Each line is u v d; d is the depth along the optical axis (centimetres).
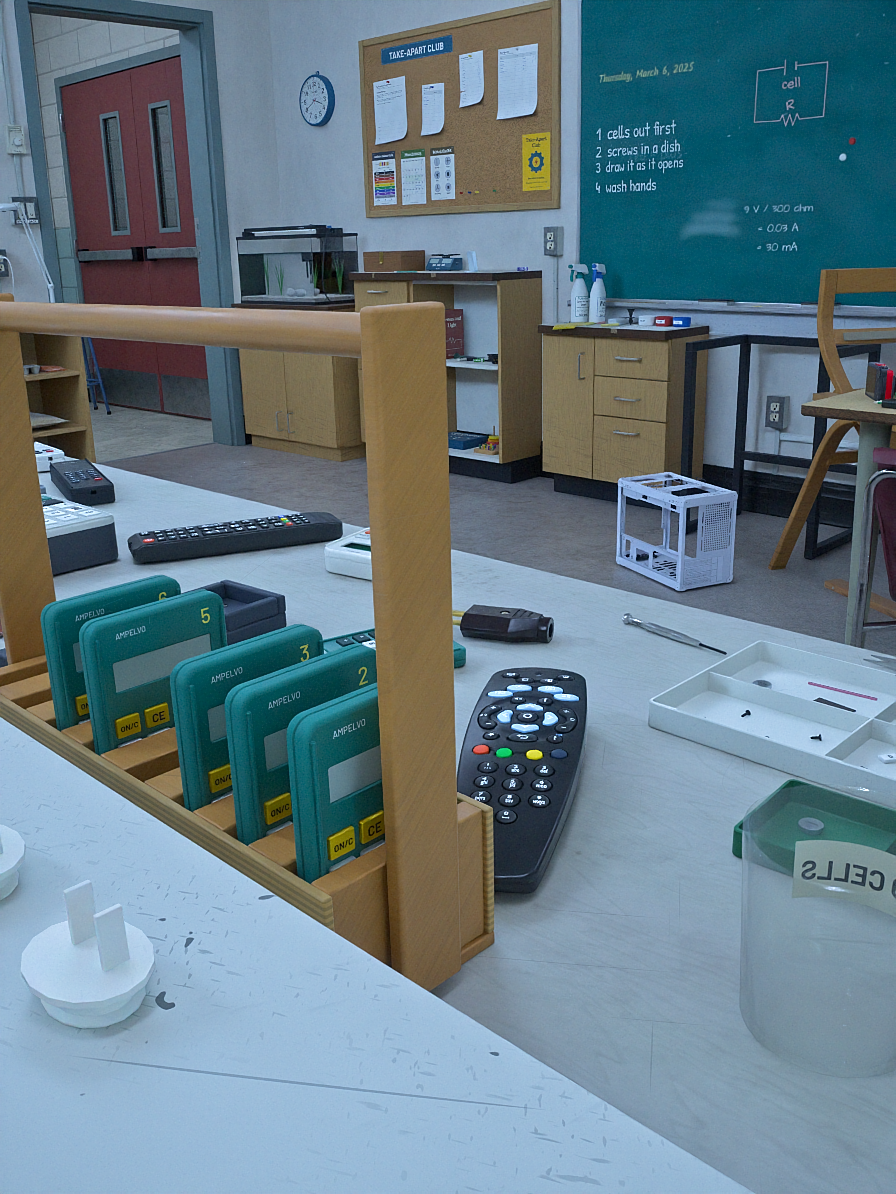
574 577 341.8
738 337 385.1
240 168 547.0
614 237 429.2
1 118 457.0
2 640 77.9
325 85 518.2
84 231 716.3
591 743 59.8
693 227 403.9
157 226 654.3
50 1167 18.0
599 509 426.0
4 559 55.2
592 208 433.0
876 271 315.6
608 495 438.3
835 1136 33.0
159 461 545.0
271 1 535.6
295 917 24.8
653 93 401.3
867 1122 33.5
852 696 64.4
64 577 92.6
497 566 92.5
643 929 43.5
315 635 44.2
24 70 458.3
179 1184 17.6
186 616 48.1
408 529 33.5
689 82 390.1
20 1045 20.8
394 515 32.9
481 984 40.6
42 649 57.7
